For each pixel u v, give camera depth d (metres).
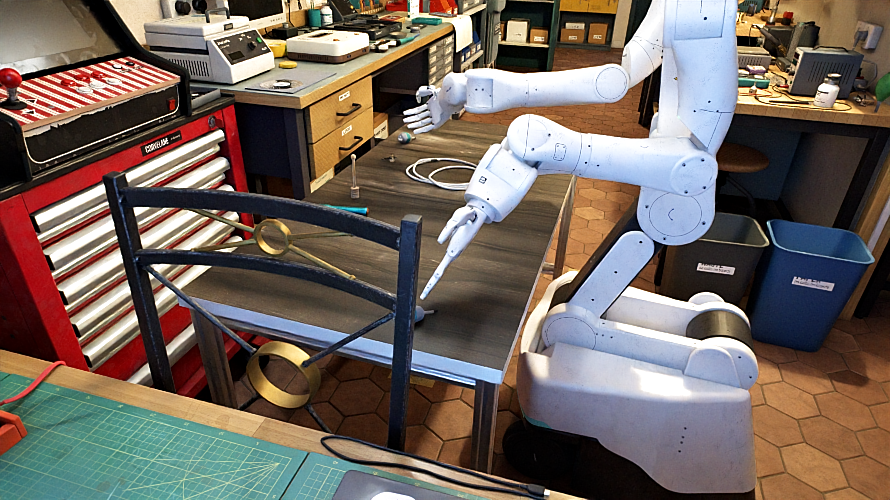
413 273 0.609
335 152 1.773
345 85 1.739
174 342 1.446
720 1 0.843
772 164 2.682
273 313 0.949
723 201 3.167
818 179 2.460
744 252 1.891
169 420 0.693
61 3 1.176
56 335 1.084
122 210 0.688
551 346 1.442
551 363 1.364
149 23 1.545
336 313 0.953
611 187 3.310
